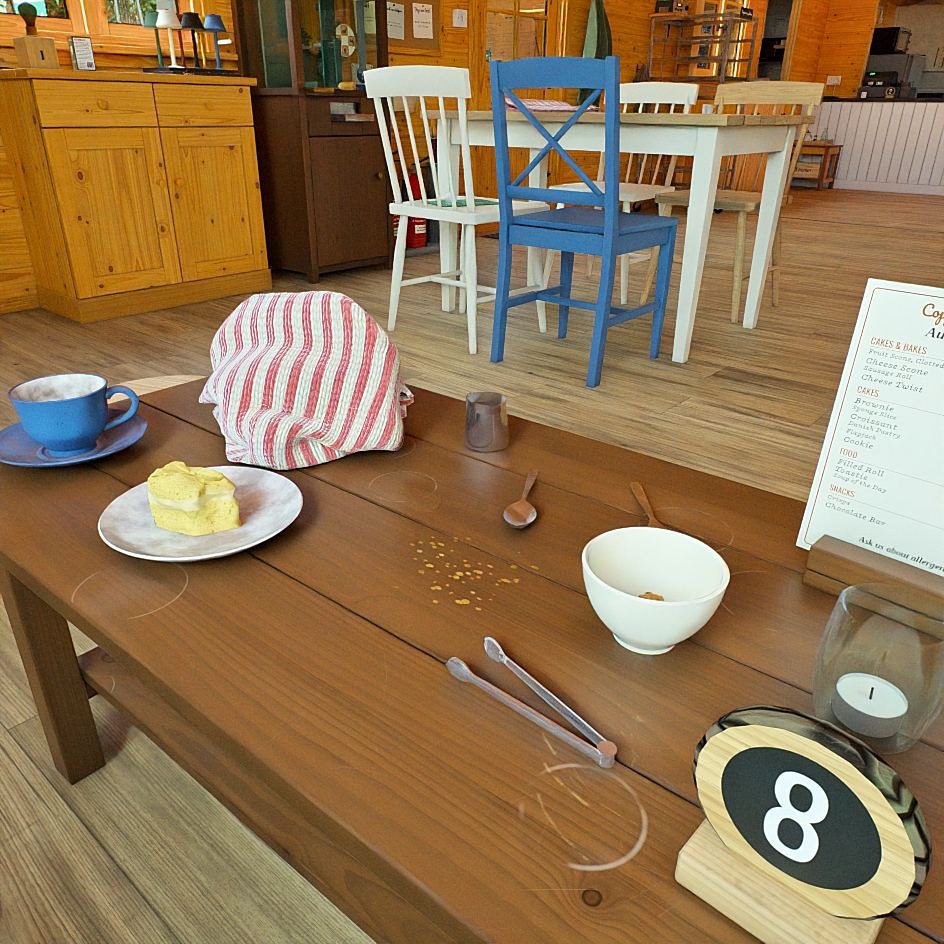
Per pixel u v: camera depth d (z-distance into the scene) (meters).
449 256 3.037
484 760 0.423
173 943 0.760
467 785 0.407
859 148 8.240
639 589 0.544
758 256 2.836
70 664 0.883
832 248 4.728
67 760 0.917
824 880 0.317
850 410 0.557
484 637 0.520
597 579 0.480
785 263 4.237
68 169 2.701
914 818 0.285
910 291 0.514
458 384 2.311
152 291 3.063
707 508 0.694
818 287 3.663
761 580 0.588
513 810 0.393
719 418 2.081
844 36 8.214
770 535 0.651
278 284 3.579
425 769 0.416
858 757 0.292
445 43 4.331
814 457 1.852
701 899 0.349
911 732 0.445
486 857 0.368
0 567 0.803
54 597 0.566
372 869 0.379
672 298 3.410
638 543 0.543
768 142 2.535
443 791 0.403
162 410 0.902
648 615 0.464
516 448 0.811
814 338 2.832
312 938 0.766
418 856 0.368
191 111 2.971
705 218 2.326
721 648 0.513
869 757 0.293
